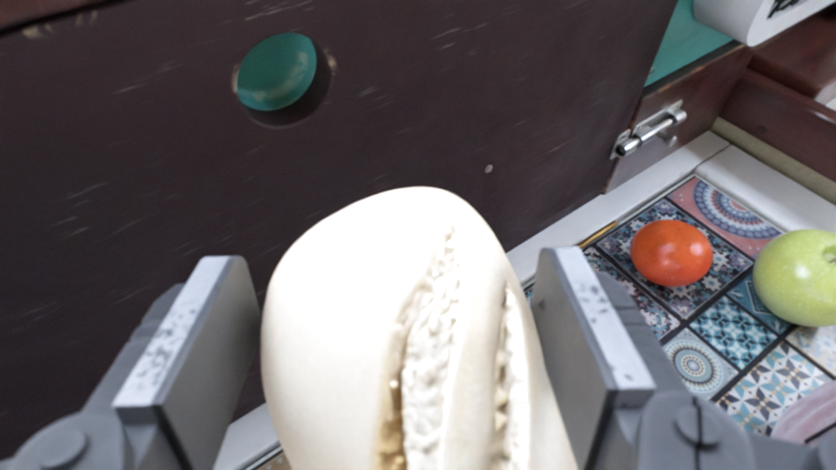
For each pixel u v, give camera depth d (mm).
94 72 143
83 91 145
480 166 299
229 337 87
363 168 239
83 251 179
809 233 353
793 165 486
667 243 365
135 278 202
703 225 439
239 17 157
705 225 439
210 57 160
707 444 54
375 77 206
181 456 70
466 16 213
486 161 300
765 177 472
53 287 182
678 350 363
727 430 57
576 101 315
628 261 415
